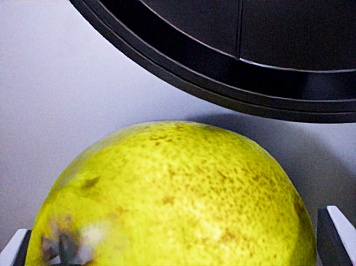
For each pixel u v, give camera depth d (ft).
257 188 0.370
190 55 0.391
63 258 0.334
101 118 0.528
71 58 0.505
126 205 0.332
